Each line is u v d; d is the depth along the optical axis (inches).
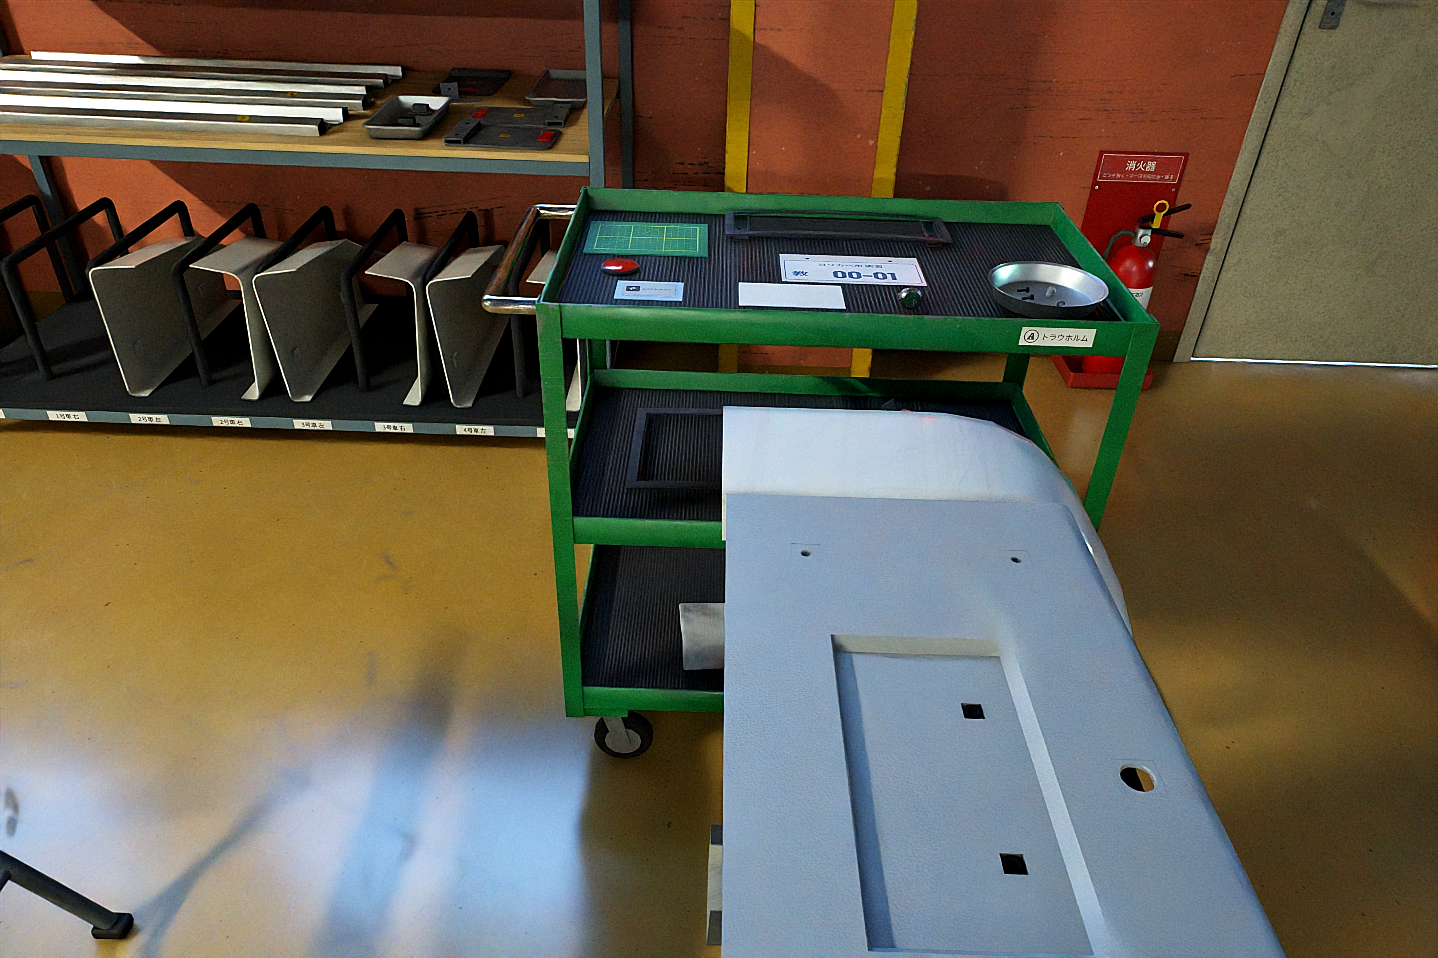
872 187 98.59
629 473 60.60
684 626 69.37
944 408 69.61
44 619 78.50
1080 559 32.26
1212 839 23.54
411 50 103.57
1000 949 21.51
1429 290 116.40
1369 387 117.21
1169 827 23.78
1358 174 109.23
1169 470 101.08
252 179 111.31
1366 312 118.02
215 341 106.86
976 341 49.14
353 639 77.54
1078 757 25.47
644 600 71.83
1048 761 25.40
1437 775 69.56
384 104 87.97
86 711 70.85
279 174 110.94
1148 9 100.23
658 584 73.35
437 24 102.16
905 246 59.91
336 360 103.63
